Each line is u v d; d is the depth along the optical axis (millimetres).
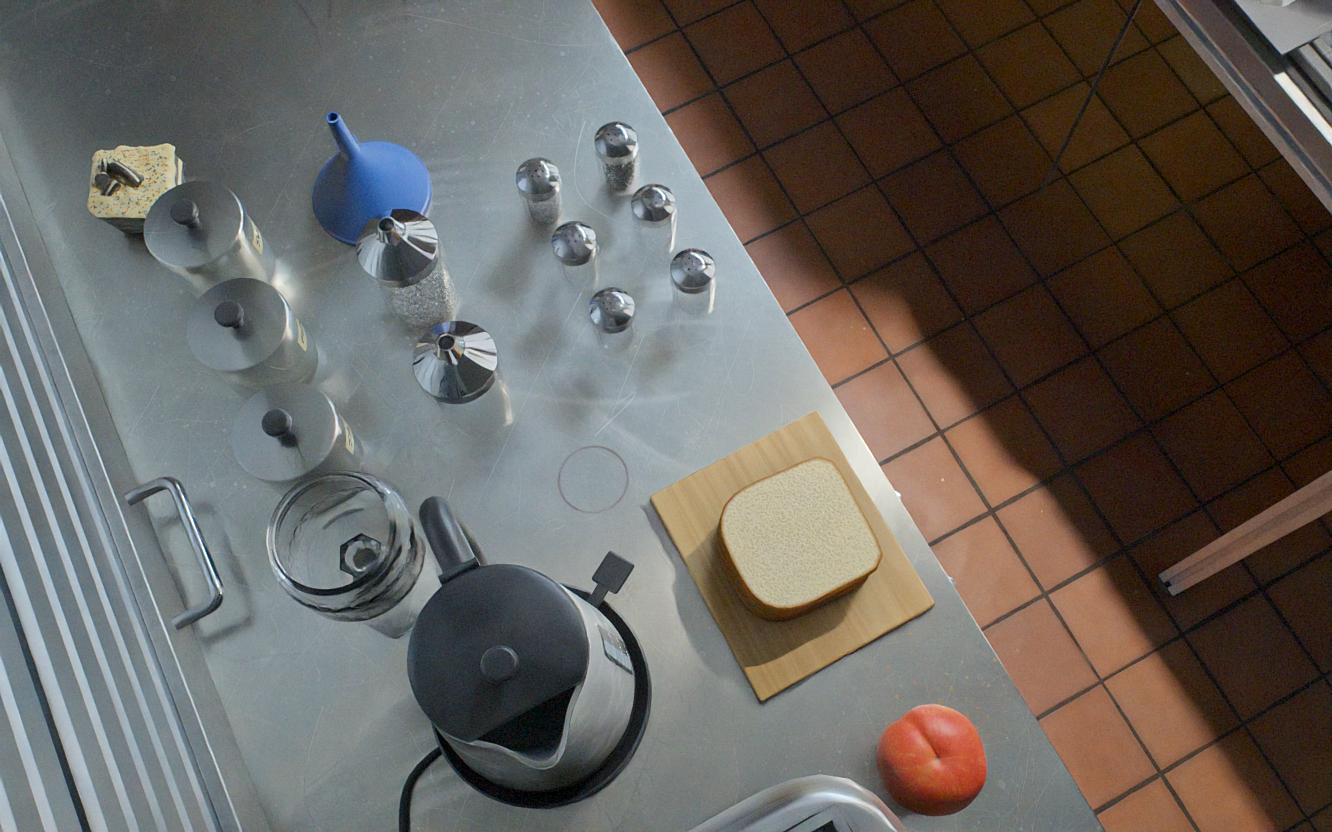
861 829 719
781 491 925
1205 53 1209
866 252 2081
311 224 1085
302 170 1105
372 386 1029
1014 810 902
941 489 1930
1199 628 1847
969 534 1904
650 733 925
